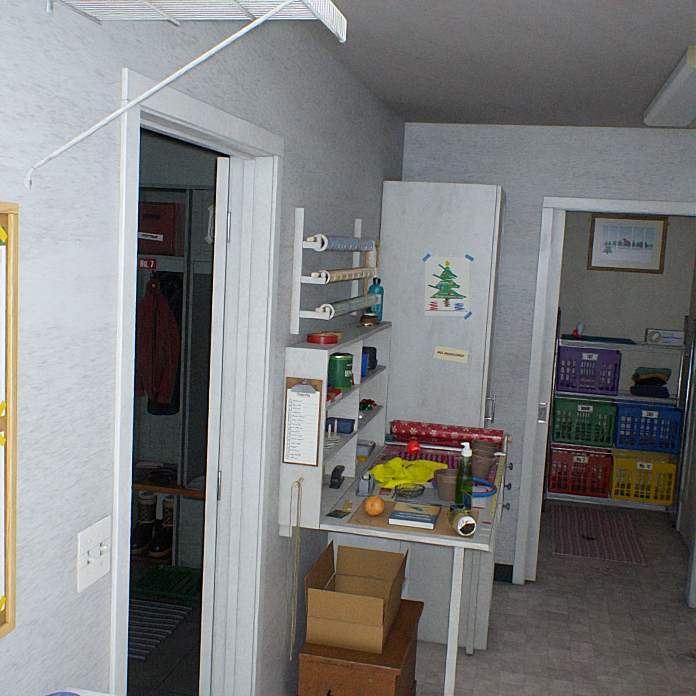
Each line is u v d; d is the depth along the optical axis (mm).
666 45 2644
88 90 1468
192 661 3669
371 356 3690
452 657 2754
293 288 2747
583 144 4407
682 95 3086
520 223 4519
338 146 3206
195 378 4671
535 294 4532
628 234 6104
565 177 4444
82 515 1562
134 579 4502
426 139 4579
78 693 1532
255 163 2478
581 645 4018
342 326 3509
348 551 3412
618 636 4134
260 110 2329
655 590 4735
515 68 3092
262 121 2352
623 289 6159
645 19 2370
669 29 2459
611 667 3818
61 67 1383
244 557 2618
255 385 2551
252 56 2236
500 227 4290
